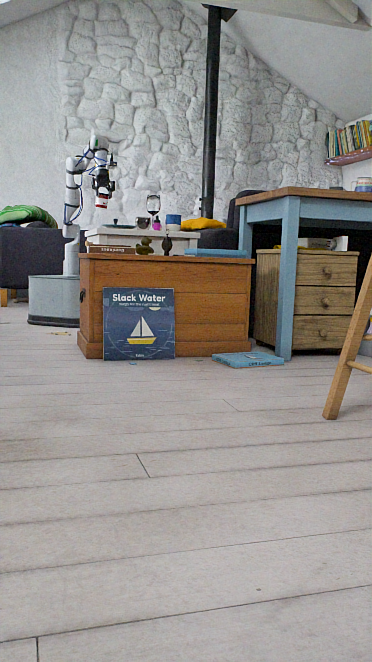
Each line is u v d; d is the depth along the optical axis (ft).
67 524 2.984
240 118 19.066
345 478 3.756
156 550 2.750
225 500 3.348
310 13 14.231
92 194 18.276
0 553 2.674
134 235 9.323
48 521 3.010
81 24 17.396
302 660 2.024
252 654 2.046
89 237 10.462
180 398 5.750
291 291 7.969
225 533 2.944
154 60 18.039
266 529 3.003
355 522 3.120
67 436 4.429
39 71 17.372
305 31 16.336
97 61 17.700
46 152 17.746
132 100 18.099
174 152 18.682
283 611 2.304
